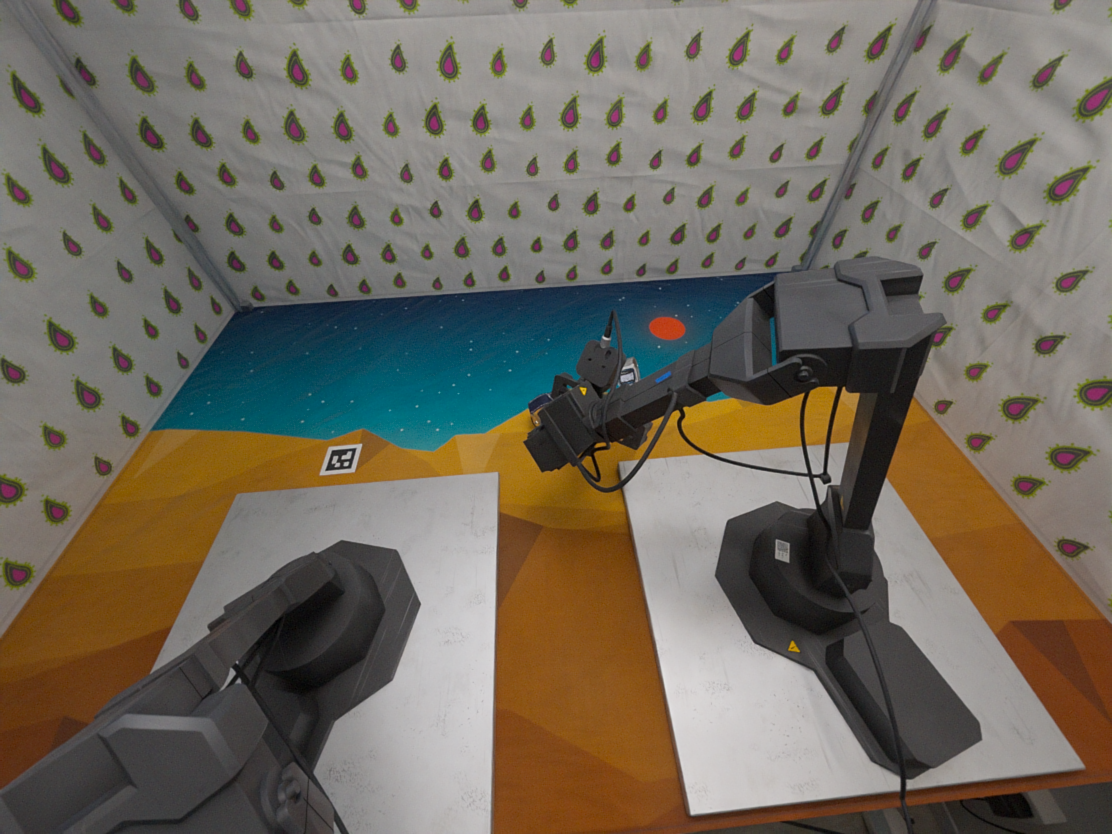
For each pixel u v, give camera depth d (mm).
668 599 543
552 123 789
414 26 672
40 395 610
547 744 463
